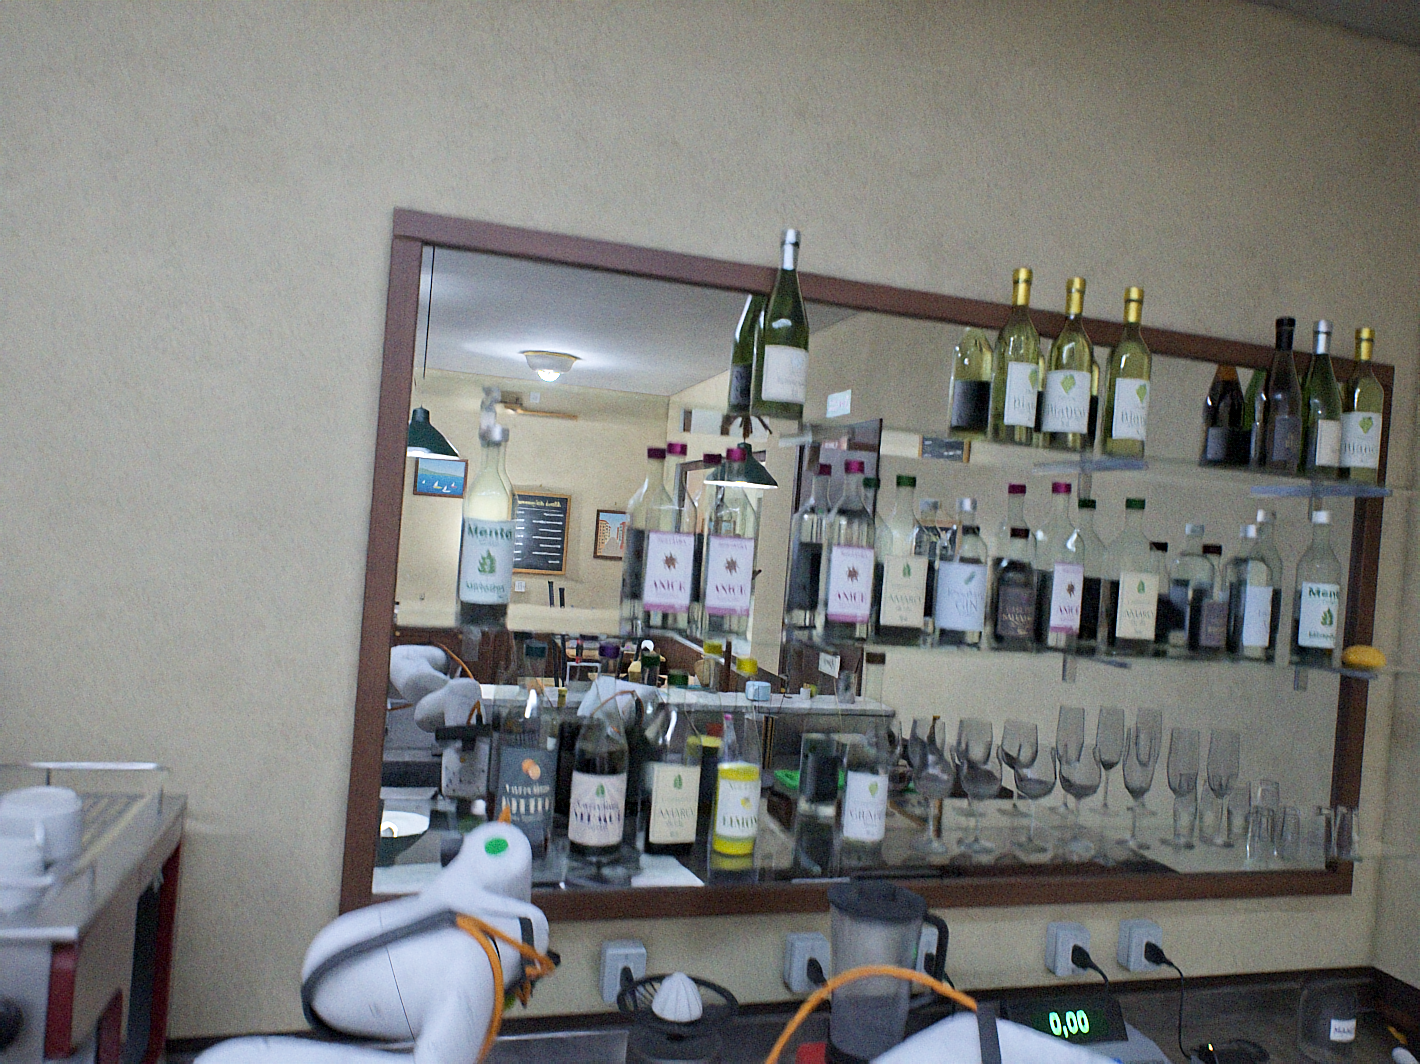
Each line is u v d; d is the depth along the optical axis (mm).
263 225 1465
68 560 1406
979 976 1833
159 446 1435
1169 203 1906
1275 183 1974
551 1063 1591
